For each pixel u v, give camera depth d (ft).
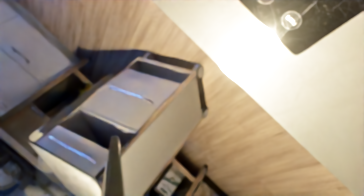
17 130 6.003
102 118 4.421
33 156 5.884
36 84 6.831
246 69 1.064
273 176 6.310
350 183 1.153
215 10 0.972
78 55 7.727
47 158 4.224
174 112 4.797
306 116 1.052
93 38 6.756
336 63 0.858
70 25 6.951
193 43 5.031
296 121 1.095
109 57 6.912
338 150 1.075
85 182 3.845
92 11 6.088
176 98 4.726
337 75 0.881
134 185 4.359
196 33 1.086
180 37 5.115
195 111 5.489
